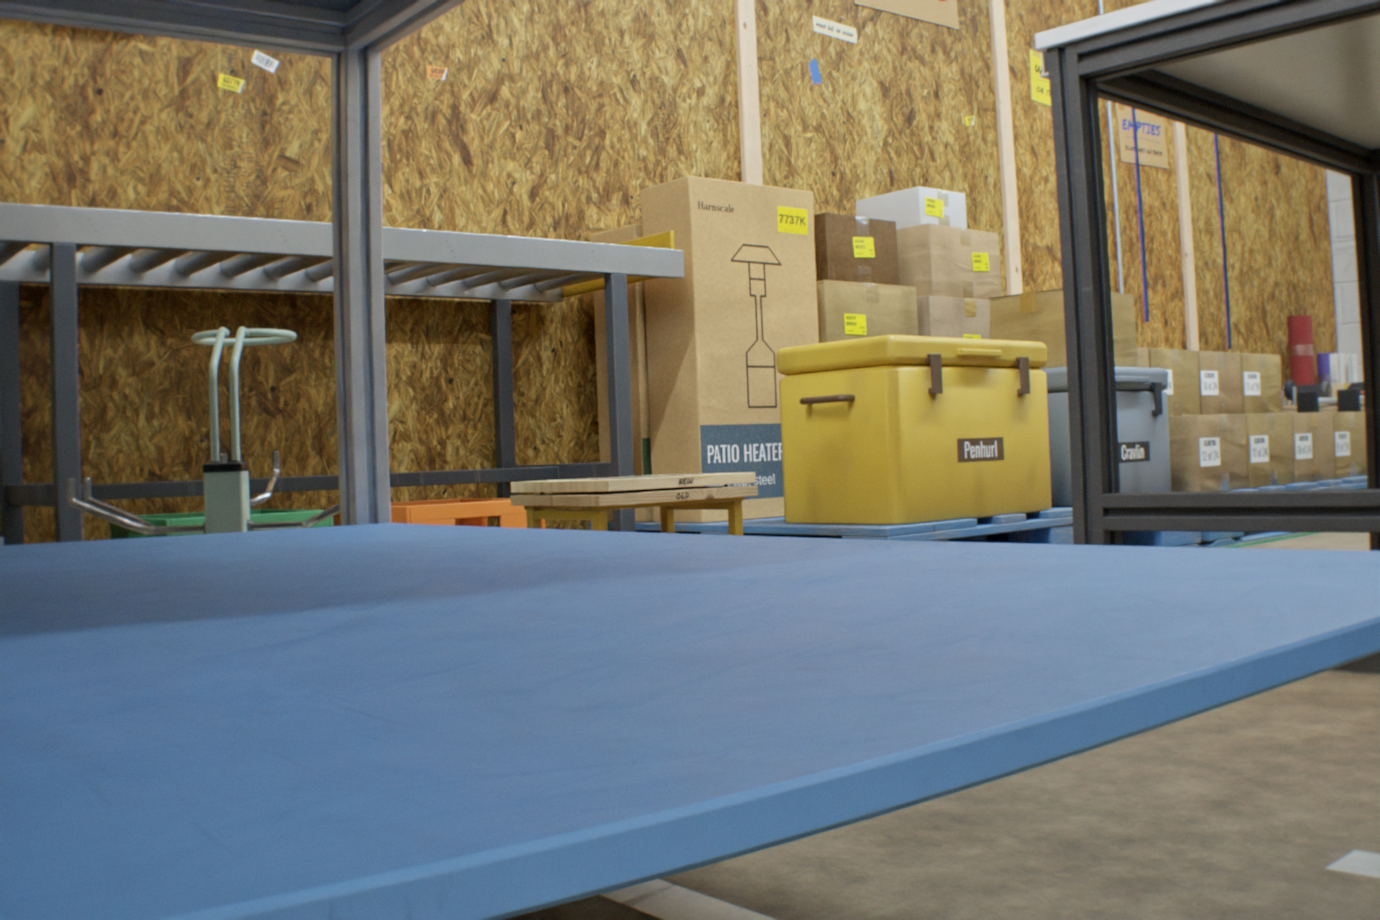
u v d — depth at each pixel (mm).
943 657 390
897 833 1013
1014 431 2925
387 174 3125
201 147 2835
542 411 3382
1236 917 775
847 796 258
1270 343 5857
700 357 3099
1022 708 307
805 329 3310
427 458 3171
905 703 322
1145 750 1233
